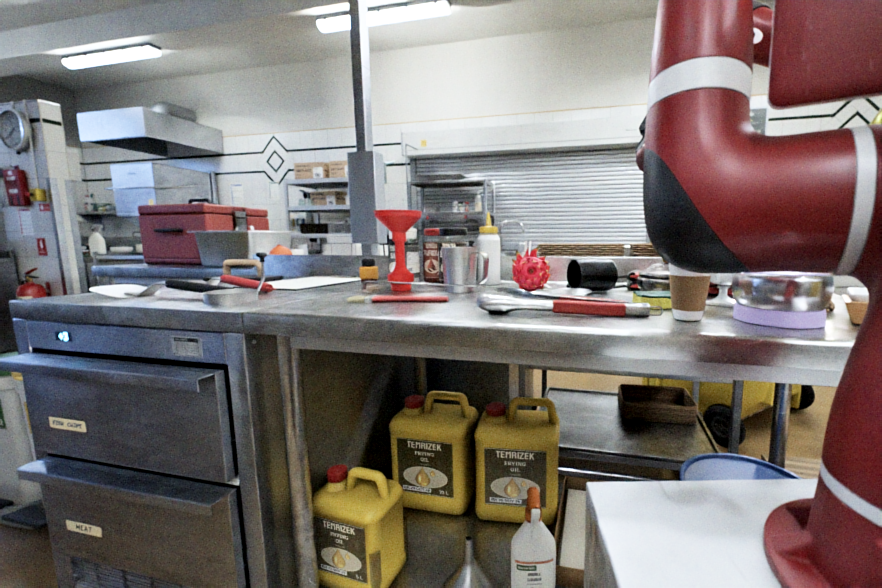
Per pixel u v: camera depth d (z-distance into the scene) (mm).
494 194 4181
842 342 495
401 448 1111
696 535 369
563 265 1175
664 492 432
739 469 914
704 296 602
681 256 401
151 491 752
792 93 323
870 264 322
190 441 747
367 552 826
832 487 308
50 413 830
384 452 1190
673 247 400
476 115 4262
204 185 4993
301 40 4170
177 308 743
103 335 792
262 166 4961
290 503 780
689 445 1406
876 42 293
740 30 383
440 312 695
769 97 334
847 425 297
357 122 1326
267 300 841
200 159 5167
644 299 717
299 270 1393
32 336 842
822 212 320
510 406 1103
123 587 907
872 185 302
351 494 872
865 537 279
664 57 410
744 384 1797
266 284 958
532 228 4232
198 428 737
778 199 334
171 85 5133
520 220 4249
